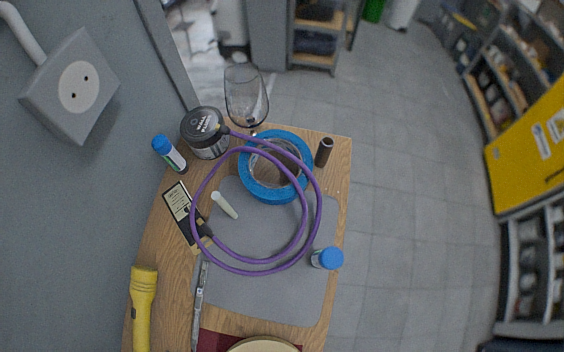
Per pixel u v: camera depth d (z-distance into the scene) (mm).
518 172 862
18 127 84
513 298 703
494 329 715
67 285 150
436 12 2020
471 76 1604
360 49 1803
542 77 578
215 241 290
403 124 1419
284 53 1410
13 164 83
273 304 267
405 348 814
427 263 1017
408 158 1301
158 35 243
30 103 77
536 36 617
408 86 1606
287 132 325
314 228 302
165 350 227
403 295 952
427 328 851
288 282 280
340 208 327
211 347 237
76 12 103
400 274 1002
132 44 209
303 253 290
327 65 1508
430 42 2053
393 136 1371
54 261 135
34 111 89
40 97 83
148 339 220
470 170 1272
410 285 974
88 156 189
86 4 109
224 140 343
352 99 1501
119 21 169
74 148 165
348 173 352
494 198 1093
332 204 327
